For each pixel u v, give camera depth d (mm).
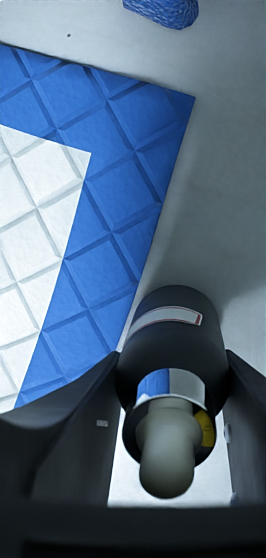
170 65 158
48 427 73
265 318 176
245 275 173
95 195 169
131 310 180
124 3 150
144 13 150
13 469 57
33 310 183
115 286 176
